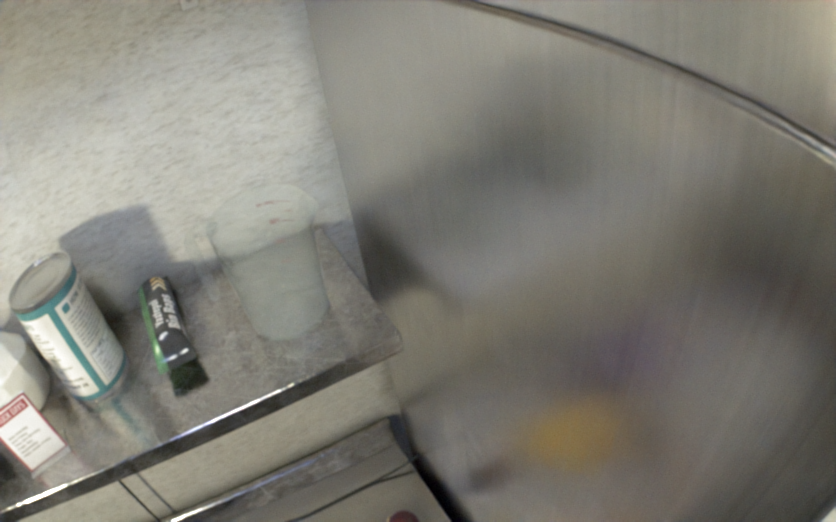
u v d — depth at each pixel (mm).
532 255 367
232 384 588
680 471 291
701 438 262
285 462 1066
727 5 150
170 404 573
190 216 702
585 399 375
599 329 326
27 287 510
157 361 589
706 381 246
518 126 317
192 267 743
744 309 205
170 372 612
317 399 1011
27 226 571
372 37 451
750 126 167
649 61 203
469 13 306
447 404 726
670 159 216
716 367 235
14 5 417
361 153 618
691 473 280
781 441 201
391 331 622
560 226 322
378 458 1134
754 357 207
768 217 176
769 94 152
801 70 133
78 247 630
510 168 346
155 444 529
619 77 223
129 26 522
